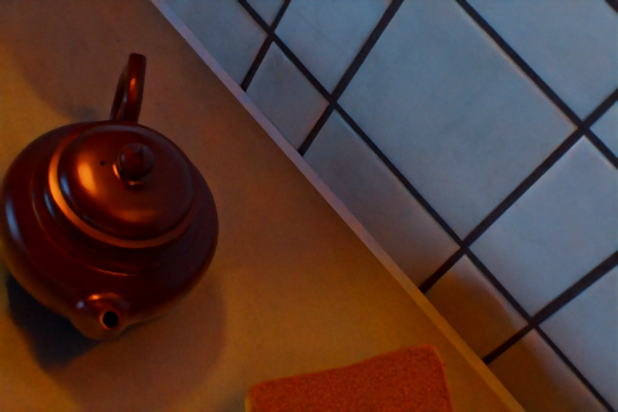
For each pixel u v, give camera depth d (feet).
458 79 1.612
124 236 1.416
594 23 1.401
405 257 1.889
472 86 1.599
